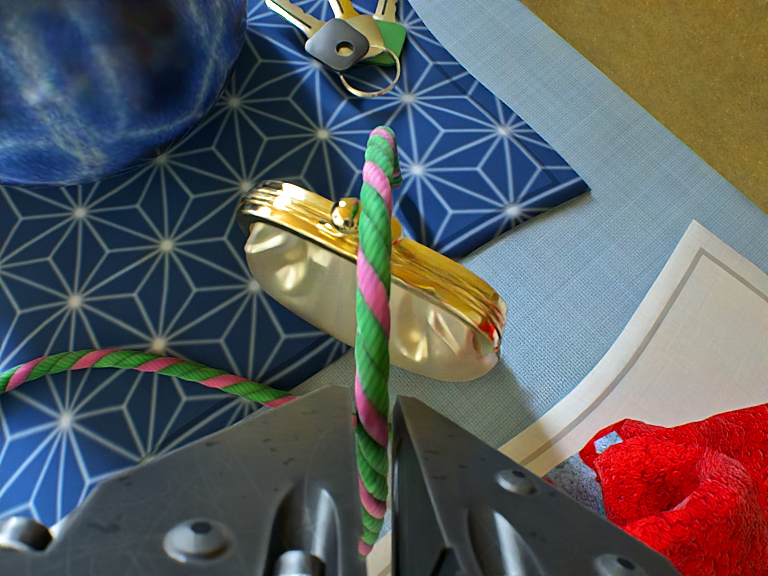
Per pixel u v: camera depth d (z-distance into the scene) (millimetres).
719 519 124
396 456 105
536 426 192
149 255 211
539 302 207
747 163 288
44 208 218
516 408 196
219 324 203
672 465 149
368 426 104
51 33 146
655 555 72
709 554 123
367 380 101
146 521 58
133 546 54
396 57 230
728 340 200
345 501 70
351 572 57
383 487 113
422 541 76
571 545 71
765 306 205
